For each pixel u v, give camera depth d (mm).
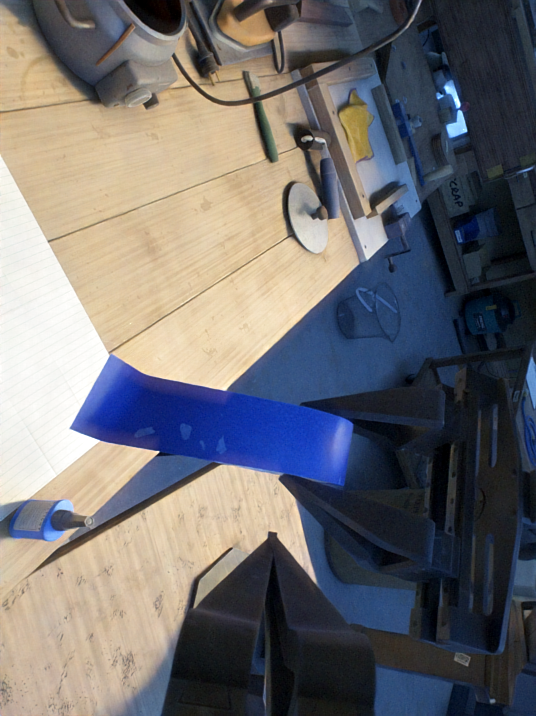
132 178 702
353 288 3171
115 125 692
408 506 2358
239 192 885
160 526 747
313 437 246
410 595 3146
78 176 634
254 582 168
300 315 975
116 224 669
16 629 573
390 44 1662
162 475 1817
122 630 675
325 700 130
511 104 2098
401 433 325
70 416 577
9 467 517
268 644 175
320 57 1210
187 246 765
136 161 712
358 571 2439
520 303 4920
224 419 236
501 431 300
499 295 4639
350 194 1150
